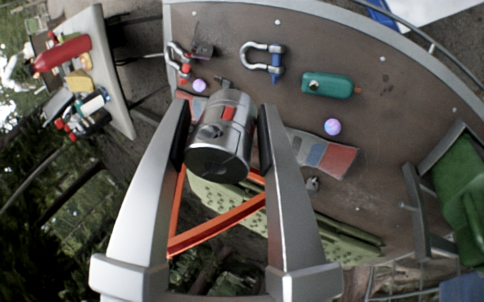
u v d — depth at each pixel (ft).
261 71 1.140
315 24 0.767
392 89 0.730
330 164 1.201
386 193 1.153
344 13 0.639
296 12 0.772
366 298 1.588
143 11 3.372
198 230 1.244
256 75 1.179
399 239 1.346
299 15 0.776
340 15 0.659
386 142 0.935
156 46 3.999
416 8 0.542
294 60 0.974
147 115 6.075
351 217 1.575
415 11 0.564
